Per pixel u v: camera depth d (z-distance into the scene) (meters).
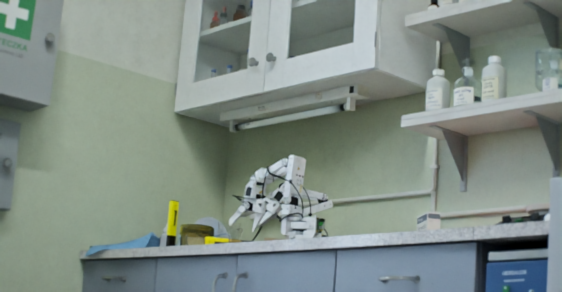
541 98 2.738
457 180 3.161
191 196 3.892
